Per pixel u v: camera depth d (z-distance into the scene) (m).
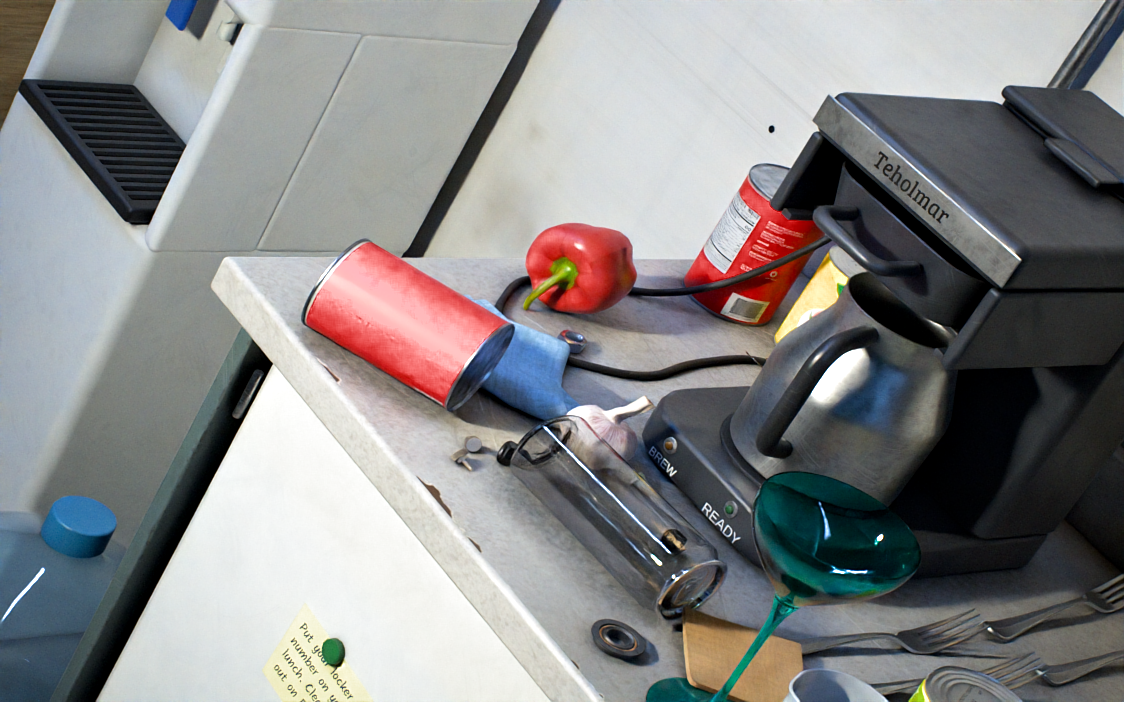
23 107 2.735
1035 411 1.949
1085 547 2.145
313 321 1.927
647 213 2.562
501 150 2.721
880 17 2.340
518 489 1.881
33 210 2.724
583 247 2.091
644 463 1.983
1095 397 1.925
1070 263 1.772
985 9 2.254
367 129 2.613
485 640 1.868
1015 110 1.960
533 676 1.747
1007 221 1.764
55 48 2.713
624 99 2.584
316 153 2.599
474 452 1.901
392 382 1.939
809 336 1.920
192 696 2.138
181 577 2.148
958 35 2.276
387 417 1.895
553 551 1.830
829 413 1.893
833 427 1.895
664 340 2.166
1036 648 1.977
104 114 2.708
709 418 1.996
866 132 1.832
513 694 1.846
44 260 2.709
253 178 2.578
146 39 2.768
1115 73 2.157
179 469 2.122
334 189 2.650
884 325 1.988
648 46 2.558
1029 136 1.922
